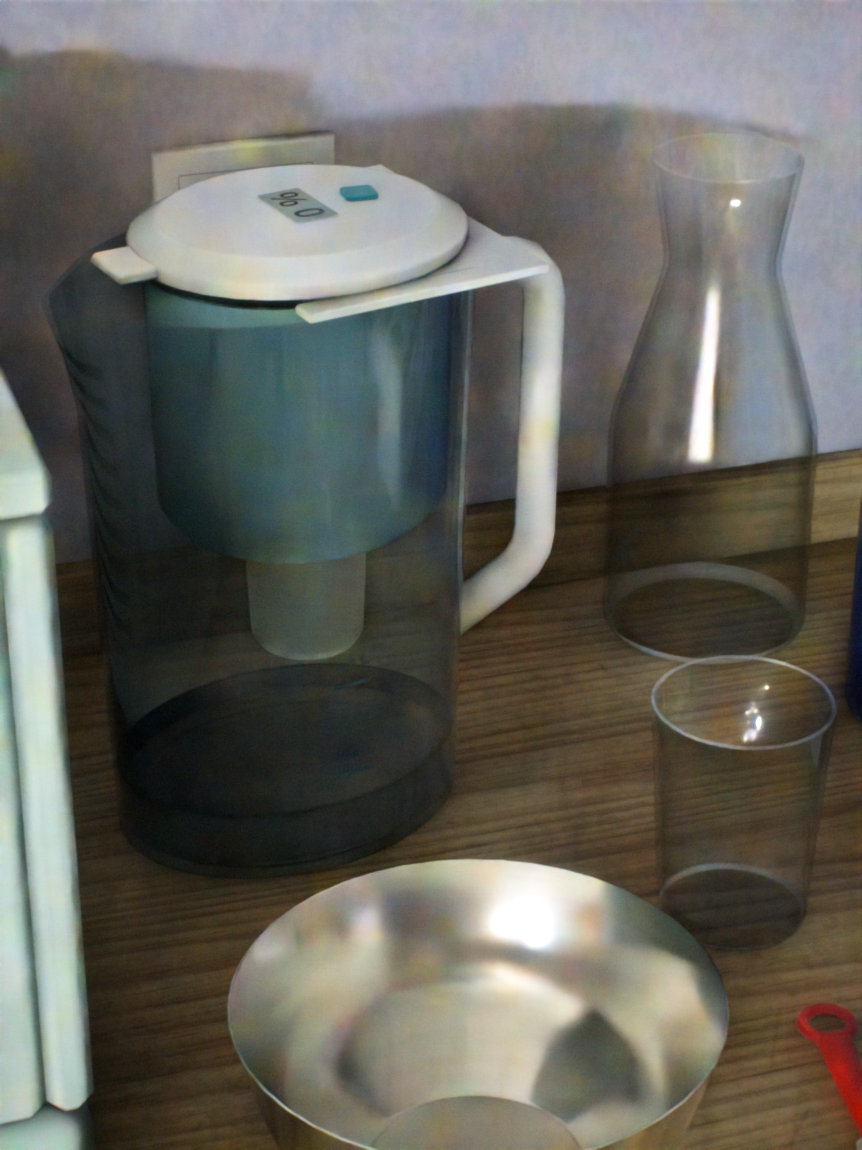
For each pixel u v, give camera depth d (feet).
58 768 2.719
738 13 4.068
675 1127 2.851
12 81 3.765
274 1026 3.094
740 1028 3.331
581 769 3.868
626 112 4.084
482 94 3.997
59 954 2.815
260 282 3.218
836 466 4.438
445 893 3.226
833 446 4.481
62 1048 2.872
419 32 3.921
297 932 3.137
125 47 3.794
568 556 4.351
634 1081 3.126
